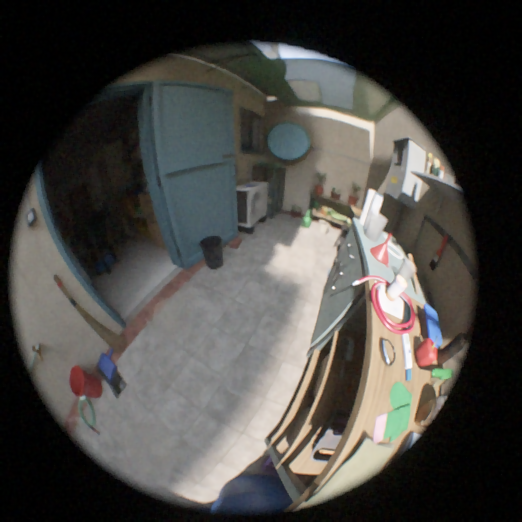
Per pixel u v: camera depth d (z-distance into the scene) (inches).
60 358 13.96
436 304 9.30
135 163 57.86
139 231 80.14
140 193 49.16
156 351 37.77
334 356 20.25
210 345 40.53
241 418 25.71
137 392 27.10
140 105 13.84
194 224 56.00
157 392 28.65
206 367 35.75
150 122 19.99
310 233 85.66
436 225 9.45
